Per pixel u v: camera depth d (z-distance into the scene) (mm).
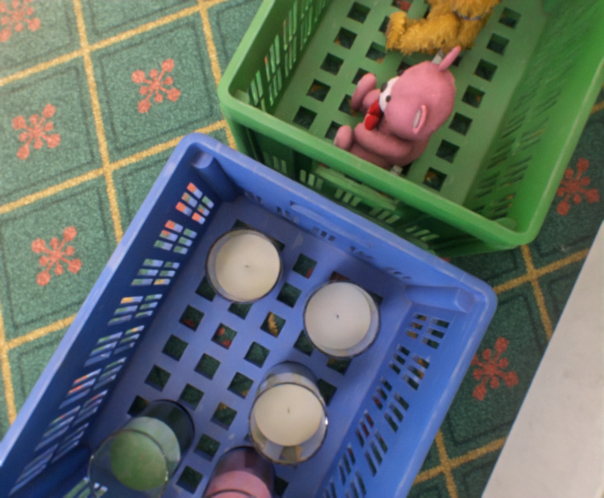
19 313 443
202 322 429
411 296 402
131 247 282
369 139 395
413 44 421
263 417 365
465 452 424
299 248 437
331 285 378
